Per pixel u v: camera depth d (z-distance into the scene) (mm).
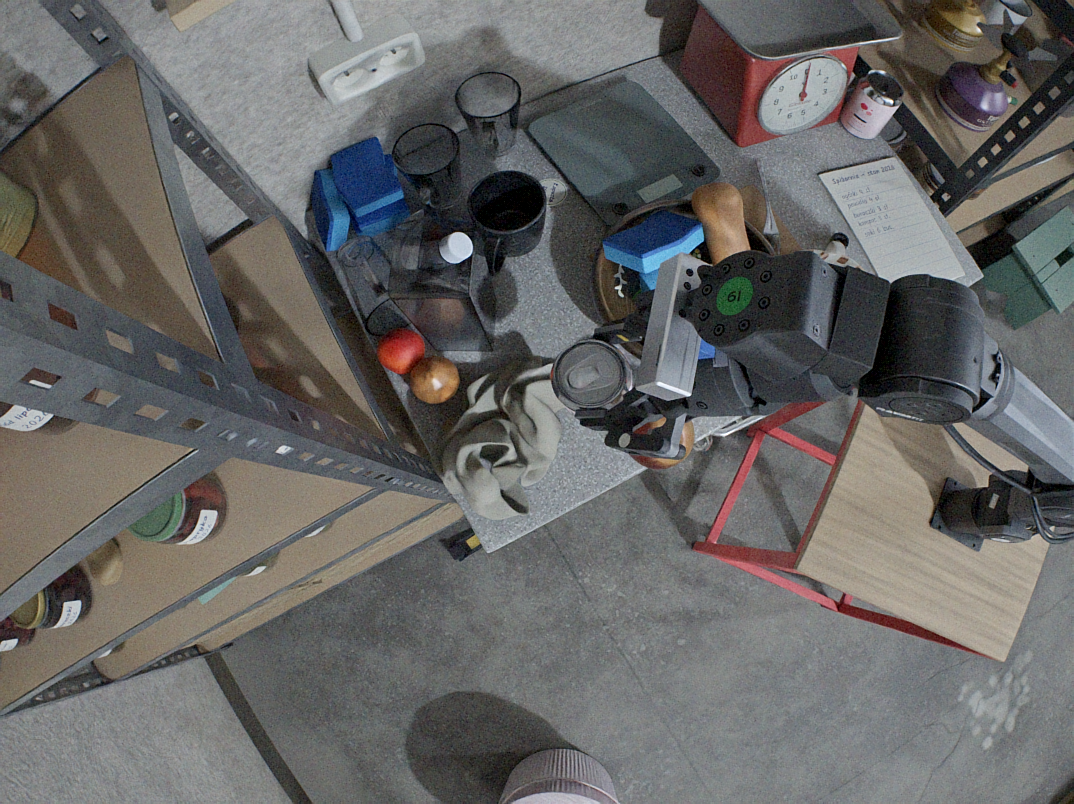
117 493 321
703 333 331
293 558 1050
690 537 1593
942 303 286
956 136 731
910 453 818
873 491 813
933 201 814
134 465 323
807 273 290
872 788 1502
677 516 1599
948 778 1497
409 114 721
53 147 354
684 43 818
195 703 1322
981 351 289
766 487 1604
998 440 352
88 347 188
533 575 1586
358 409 691
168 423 269
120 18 344
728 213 675
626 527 1597
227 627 1353
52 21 294
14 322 145
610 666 1558
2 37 267
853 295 302
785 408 1297
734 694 1545
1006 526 633
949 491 806
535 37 680
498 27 633
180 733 1195
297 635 1572
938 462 816
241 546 675
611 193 772
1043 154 732
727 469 1611
